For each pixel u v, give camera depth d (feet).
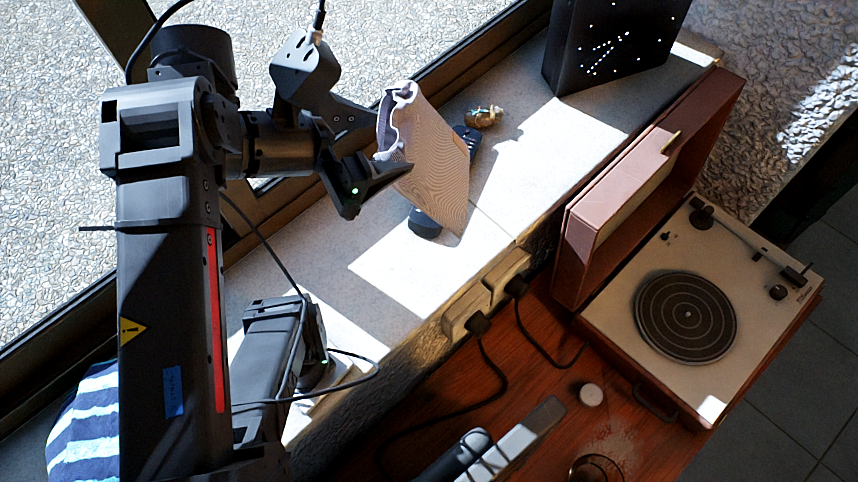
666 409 3.177
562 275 3.036
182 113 1.186
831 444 4.987
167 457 1.038
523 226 2.681
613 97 3.021
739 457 4.962
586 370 3.358
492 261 2.614
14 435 2.326
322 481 3.133
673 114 2.776
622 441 3.167
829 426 5.051
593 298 3.305
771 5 2.812
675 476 3.076
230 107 1.361
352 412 2.923
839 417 5.082
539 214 2.708
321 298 2.553
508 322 3.515
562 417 2.030
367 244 2.671
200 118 1.216
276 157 1.553
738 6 2.937
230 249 2.557
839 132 4.016
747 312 3.212
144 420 1.054
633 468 3.100
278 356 1.694
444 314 2.895
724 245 3.412
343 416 2.859
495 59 3.111
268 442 1.293
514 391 3.318
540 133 2.930
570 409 3.258
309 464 2.992
